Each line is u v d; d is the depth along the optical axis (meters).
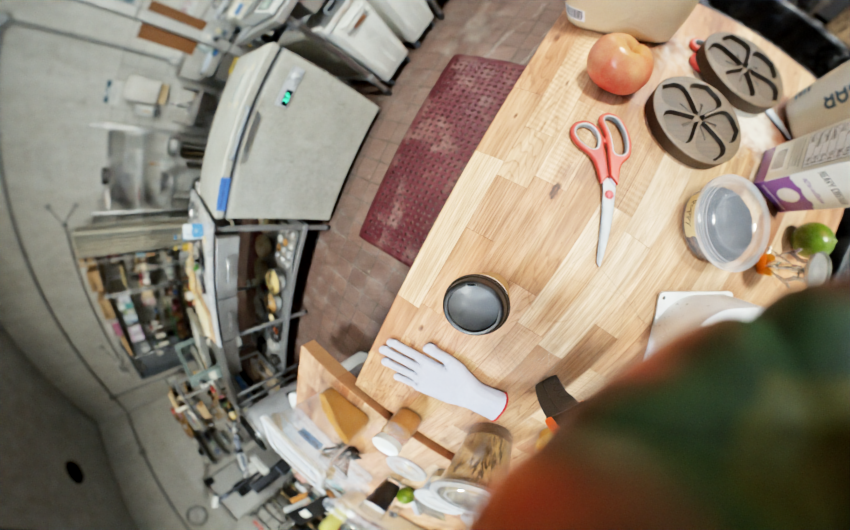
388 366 0.389
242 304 2.745
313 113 0.867
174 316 1.907
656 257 0.201
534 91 0.212
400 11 0.655
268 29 0.413
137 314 1.409
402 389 0.406
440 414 0.383
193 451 1.881
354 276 1.574
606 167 0.197
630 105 0.167
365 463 0.541
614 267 0.227
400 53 0.919
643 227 0.202
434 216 1.226
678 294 0.190
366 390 0.454
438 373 0.339
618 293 0.230
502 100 0.933
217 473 1.882
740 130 0.091
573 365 0.270
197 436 2.079
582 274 0.246
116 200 0.911
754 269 0.132
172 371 2.353
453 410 0.368
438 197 1.207
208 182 0.790
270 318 1.771
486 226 0.283
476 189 0.277
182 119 1.131
